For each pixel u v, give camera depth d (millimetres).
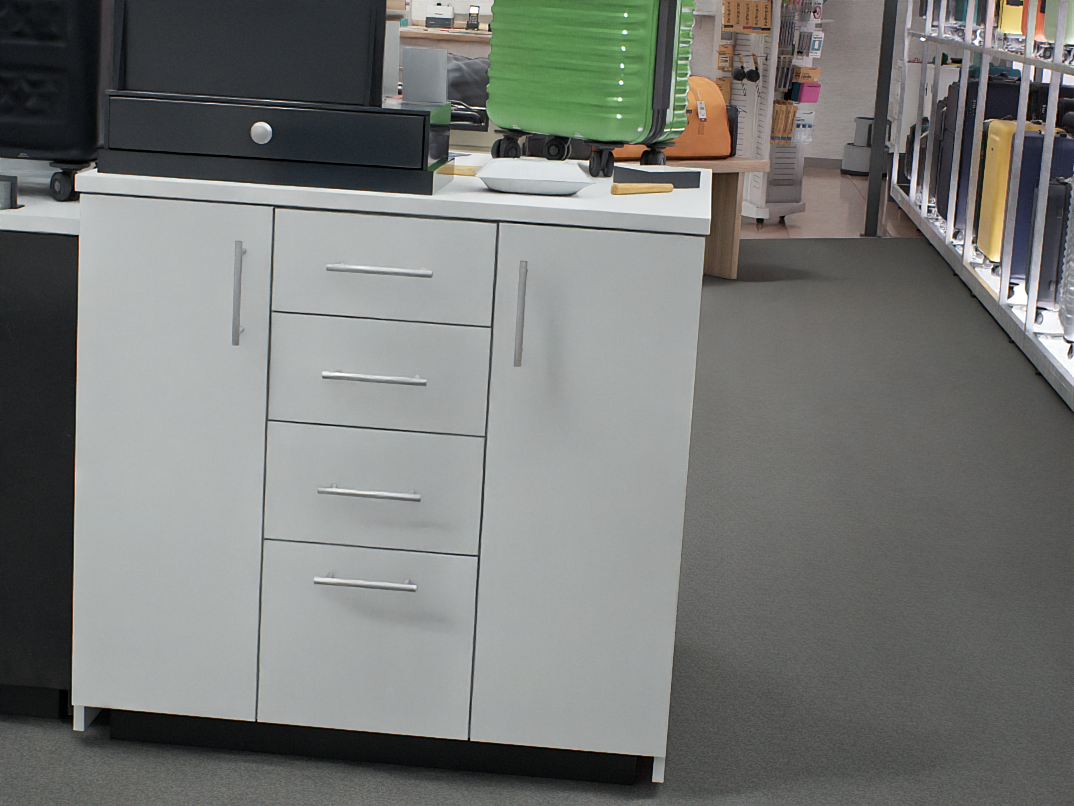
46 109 3592
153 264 3371
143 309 3387
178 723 3595
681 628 4435
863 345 8182
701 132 9472
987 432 6664
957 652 4385
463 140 5928
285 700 3498
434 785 3496
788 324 8584
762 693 4056
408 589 3396
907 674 4222
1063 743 3878
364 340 3366
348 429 3398
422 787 3484
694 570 4882
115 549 3471
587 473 3379
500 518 3405
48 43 3568
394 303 3350
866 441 6416
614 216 3293
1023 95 8263
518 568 3419
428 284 3340
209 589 3471
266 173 3366
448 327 3351
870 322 8772
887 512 5546
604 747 3467
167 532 3458
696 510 5443
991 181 9275
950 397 7216
